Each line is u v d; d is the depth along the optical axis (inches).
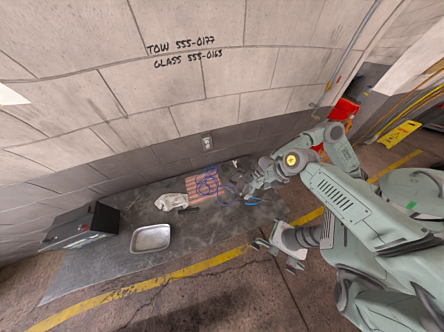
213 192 31.65
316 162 10.71
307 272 42.35
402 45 105.48
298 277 41.60
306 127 41.44
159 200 28.74
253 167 36.77
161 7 11.49
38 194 23.61
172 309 36.88
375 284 11.04
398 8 18.97
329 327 31.97
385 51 115.49
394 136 81.54
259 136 36.40
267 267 44.66
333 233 17.18
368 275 11.40
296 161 11.07
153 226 25.11
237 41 16.61
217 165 37.88
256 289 40.25
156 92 18.41
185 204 29.43
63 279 19.24
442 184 7.12
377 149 85.92
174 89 19.05
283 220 44.64
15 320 35.90
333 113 39.95
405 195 8.43
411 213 8.74
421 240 4.56
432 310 4.40
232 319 34.98
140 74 15.81
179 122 24.01
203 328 33.62
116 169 27.19
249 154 42.35
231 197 30.59
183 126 25.04
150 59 14.94
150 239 24.10
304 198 63.15
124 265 21.21
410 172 9.00
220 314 35.97
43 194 24.12
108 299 37.91
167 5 11.53
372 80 133.42
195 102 21.99
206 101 22.57
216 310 36.72
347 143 18.92
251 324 33.91
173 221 27.07
